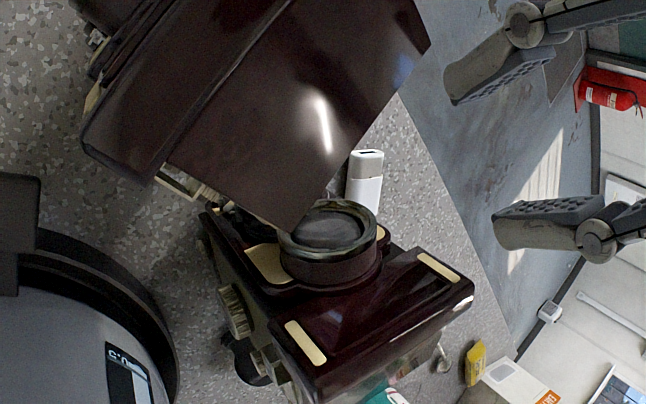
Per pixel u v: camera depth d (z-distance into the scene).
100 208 0.160
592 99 2.280
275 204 0.076
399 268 0.131
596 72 2.280
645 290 3.389
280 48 0.059
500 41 0.088
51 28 0.119
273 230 0.151
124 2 0.062
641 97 2.083
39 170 0.137
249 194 0.070
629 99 2.053
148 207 0.173
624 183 2.807
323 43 0.064
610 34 1.992
